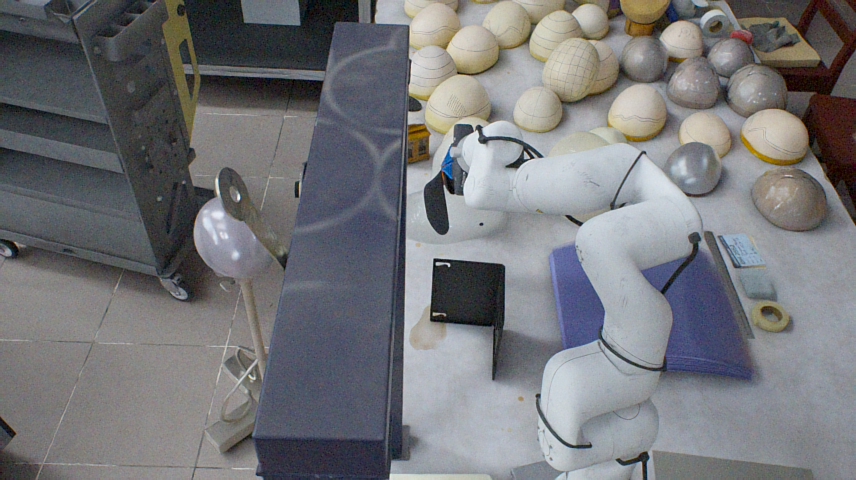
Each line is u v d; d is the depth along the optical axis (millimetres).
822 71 2817
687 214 931
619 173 986
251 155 3053
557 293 1613
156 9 1974
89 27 1812
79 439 2114
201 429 2150
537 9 2449
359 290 517
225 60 3125
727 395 1460
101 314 2437
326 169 609
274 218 2791
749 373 1475
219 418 2178
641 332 918
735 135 2079
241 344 2371
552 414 998
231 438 2064
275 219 2788
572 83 2083
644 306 893
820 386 1483
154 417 2173
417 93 2135
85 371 2277
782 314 1591
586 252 904
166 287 2428
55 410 2177
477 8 2554
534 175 1047
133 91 2050
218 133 3151
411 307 1591
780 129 1955
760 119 2005
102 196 2314
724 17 2417
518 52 2356
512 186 1112
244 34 3281
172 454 2091
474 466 1332
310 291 514
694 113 2072
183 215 2606
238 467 2070
